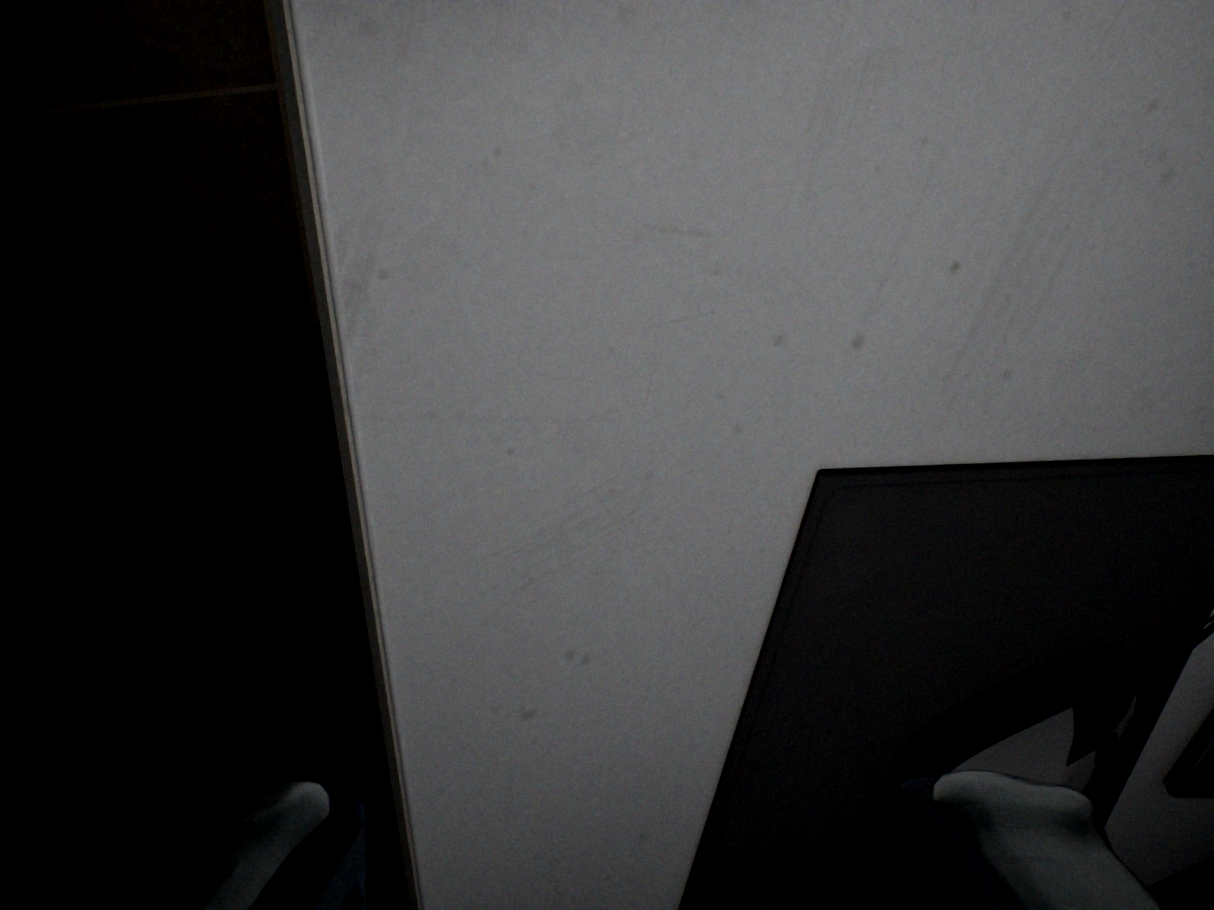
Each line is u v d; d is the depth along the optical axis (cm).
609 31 29.7
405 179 29.3
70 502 105.2
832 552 41.9
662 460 37.0
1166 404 46.7
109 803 121.9
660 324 34.6
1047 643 50.4
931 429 41.6
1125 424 46.2
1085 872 7.4
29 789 117.1
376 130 28.4
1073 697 49.5
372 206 29.2
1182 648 54.6
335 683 78.6
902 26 33.4
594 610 38.8
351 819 8.6
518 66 29.2
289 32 26.9
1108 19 36.4
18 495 102.9
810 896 51.7
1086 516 47.3
